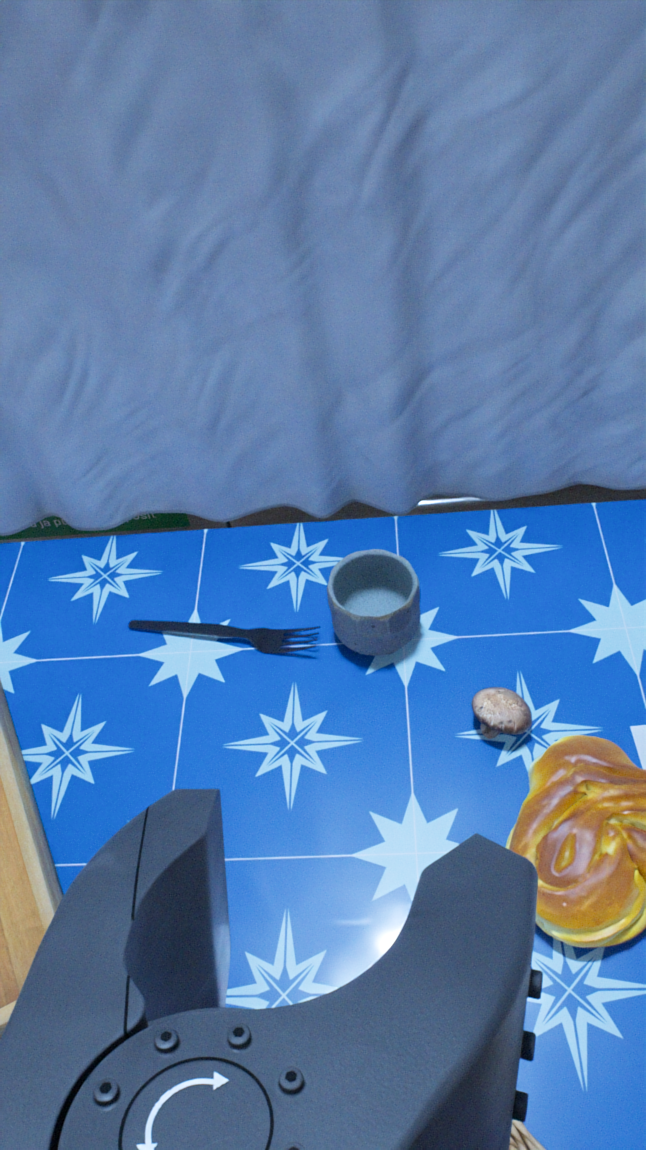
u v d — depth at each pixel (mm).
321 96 566
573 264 659
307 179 613
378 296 667
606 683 713
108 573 849
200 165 606
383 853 644
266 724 723
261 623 790
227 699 743
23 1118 135
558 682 718
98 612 819
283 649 762
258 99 558
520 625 758
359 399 761
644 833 585
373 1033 148
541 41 536
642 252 654
